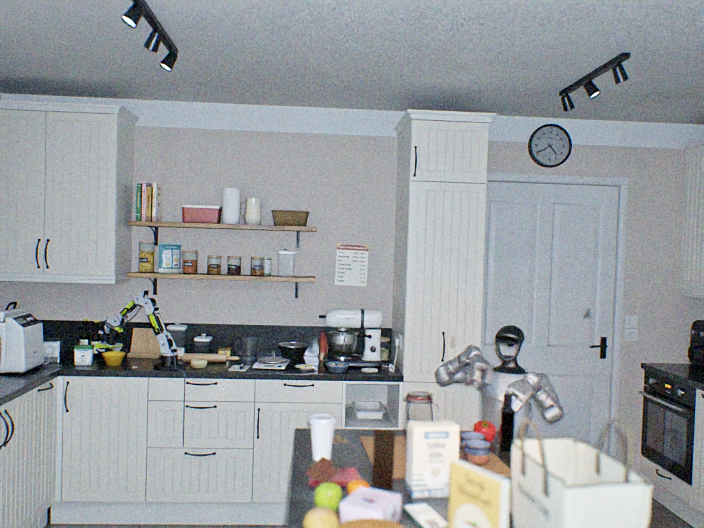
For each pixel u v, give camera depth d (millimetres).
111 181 3859
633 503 1396
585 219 4441
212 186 4265
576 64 3140
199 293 4282
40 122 3823
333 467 1994
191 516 3796
